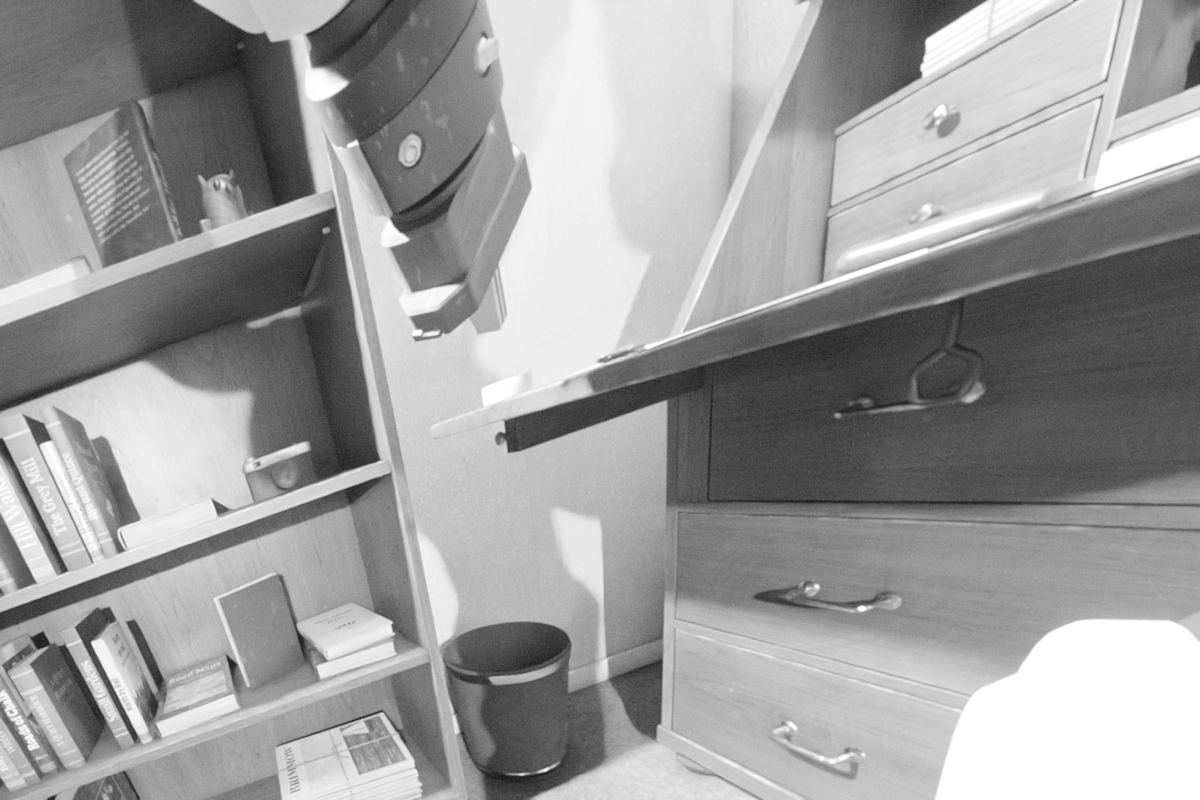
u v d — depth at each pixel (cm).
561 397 39.3
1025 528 38.7
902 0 50.5
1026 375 36.0
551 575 108.1
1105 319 31.9
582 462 99.5
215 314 73.4
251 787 112.3
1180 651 9.0
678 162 82.0
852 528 50.2
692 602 72.3
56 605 92.9
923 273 18.5
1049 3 40.4
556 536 104.8
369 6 19.9
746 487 59.2
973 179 46.4
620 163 81.0
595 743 100.6
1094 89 38.6
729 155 82.6
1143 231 13.8
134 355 78.5
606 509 104.0
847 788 59.3
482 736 96.2
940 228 33.2
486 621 110.2
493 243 29.5
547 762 94.0
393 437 63.7
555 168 80.1
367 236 80.3
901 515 46.1
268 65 58.7
